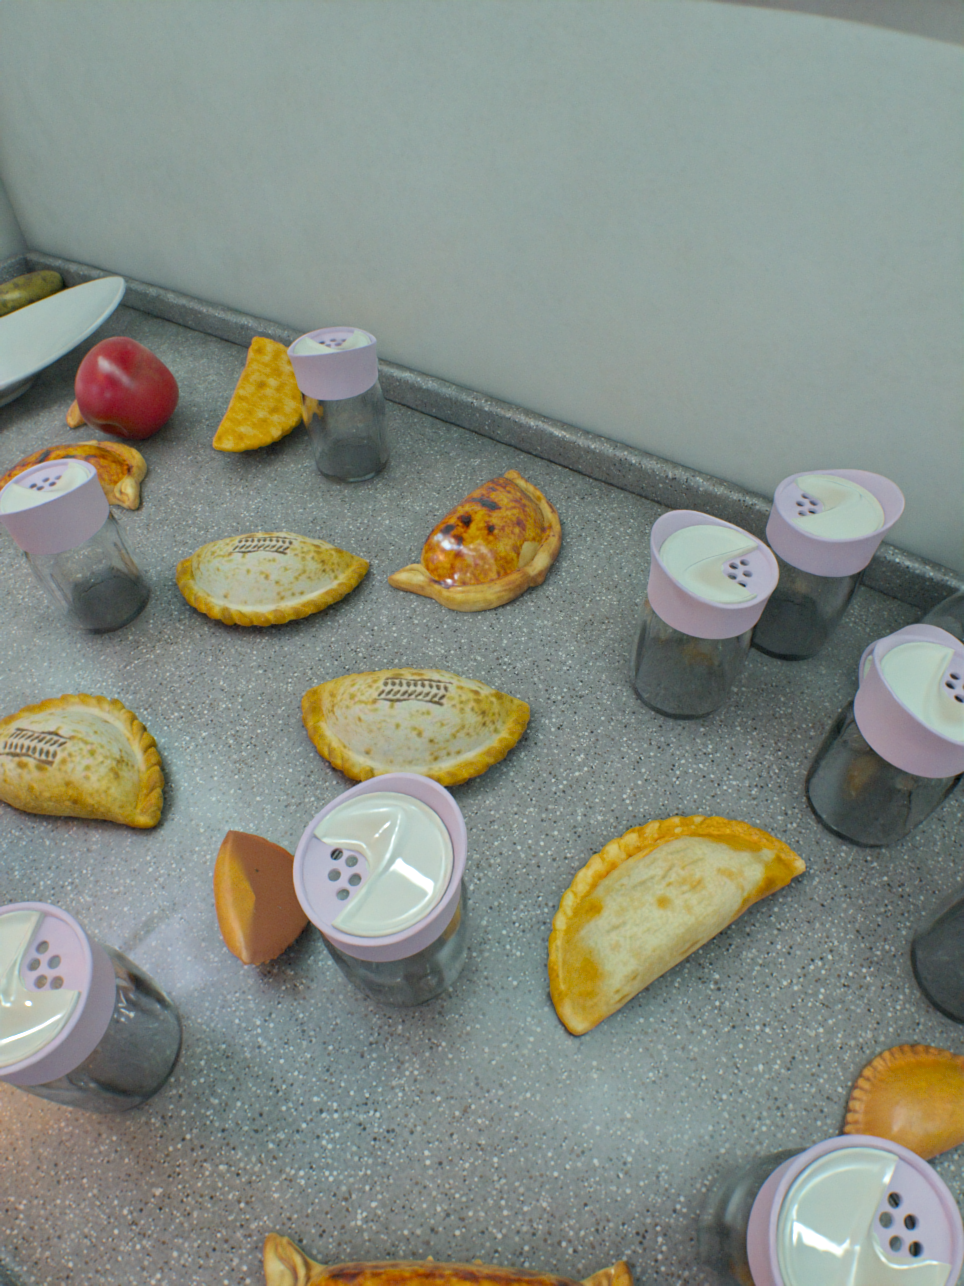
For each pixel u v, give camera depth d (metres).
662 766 0.416
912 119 0.322
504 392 0.601
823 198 0.372
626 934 0.327
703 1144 0.294
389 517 0.564
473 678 0.460
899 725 0.306
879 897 0.361
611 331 0.507
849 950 0.345
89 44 0.597
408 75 0.460
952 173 0.327
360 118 0.504
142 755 0.412
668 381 0.506
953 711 0.312
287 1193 0.286
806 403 0.457
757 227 0.404
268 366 0.645
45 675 0.472
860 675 0.430
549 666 0.465
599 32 0.378
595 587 0.509
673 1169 0.288
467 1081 0.315
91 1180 0.287
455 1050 0.324
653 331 0.488
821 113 0.345
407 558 0.533
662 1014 0.331
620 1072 0.315
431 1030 0.329
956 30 0.283
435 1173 0.291
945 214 0.342
